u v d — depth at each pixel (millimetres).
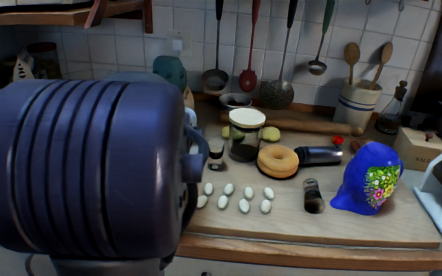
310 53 842
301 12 780
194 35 824
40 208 88
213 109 880
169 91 115
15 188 86
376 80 816
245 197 509
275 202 506
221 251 434
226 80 853
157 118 100
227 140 682
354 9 768
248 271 496
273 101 923
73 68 887
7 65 756
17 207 89
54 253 104
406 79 874
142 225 96
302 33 811
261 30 811
